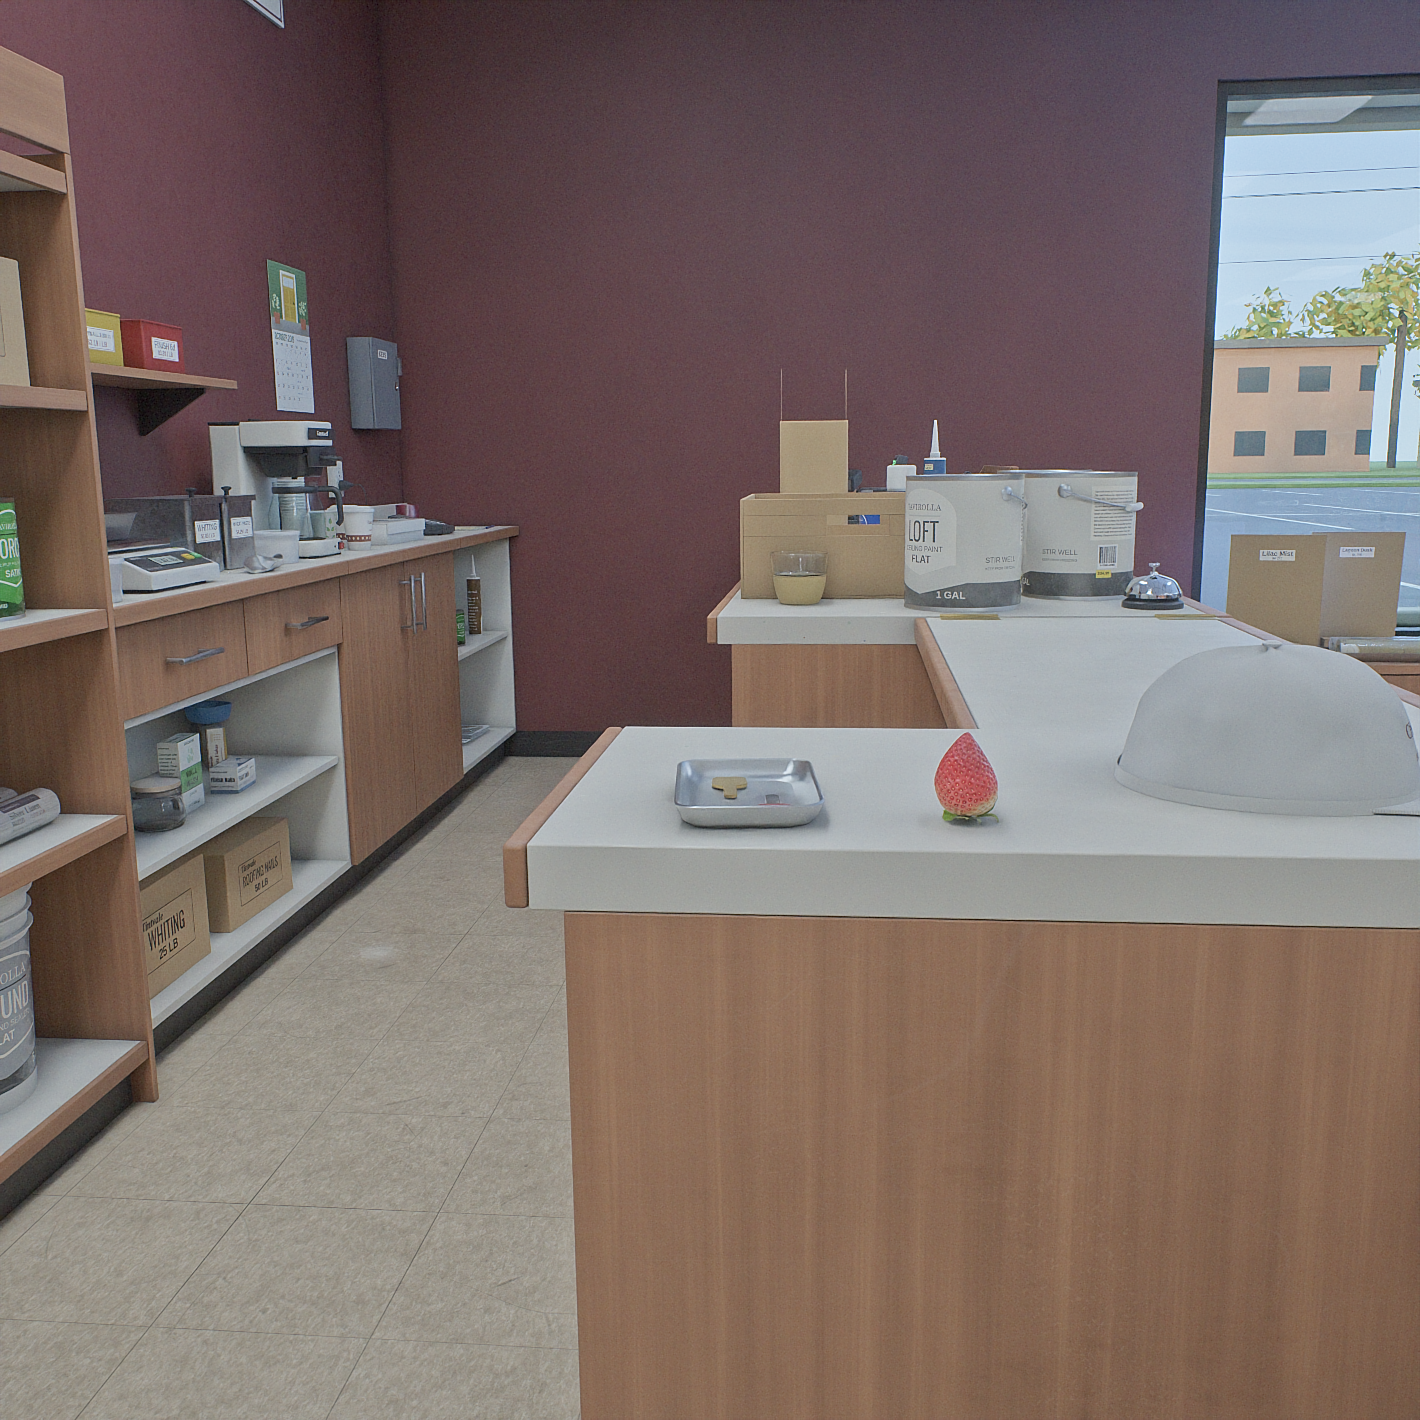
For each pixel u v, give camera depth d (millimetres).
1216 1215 773
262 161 3907
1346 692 824
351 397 4596
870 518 2711
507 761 5211
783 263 4865
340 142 4503
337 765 3468
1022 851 746
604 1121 800
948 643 1601
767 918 767
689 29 4751
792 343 4913
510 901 780
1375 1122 754
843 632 1883
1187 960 747
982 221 4773
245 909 3046
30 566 2281
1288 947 740
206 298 3571
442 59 4851
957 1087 774
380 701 3690
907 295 4844
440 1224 2044
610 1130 800
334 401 4464
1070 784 897
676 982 779
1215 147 4685
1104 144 4688
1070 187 4724
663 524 5080
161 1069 2581
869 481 4976
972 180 4751
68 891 2385
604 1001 786
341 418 4527
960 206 4771
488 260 4965
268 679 3444
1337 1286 774
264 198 3921
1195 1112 763
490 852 3995
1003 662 1447
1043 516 2043
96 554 2266
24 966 2184
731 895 766
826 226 4827
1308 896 734
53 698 2321
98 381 2920
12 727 2338
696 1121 794
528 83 4837
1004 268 4795
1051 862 745
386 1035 2723
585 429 5043
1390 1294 771
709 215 4860
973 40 4668
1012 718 1137
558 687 5235
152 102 3289
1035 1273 790
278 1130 2339
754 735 1069
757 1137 792
